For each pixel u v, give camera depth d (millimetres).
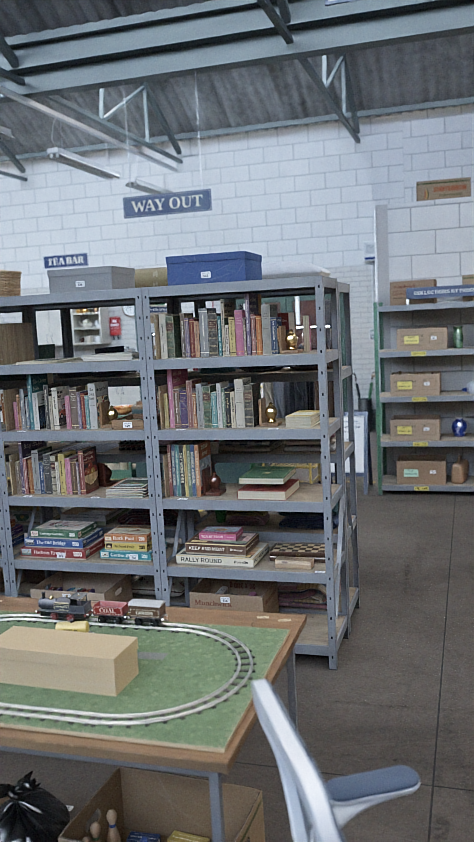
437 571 5194
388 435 7670
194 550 4042
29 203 12630
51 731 1981
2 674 2248
